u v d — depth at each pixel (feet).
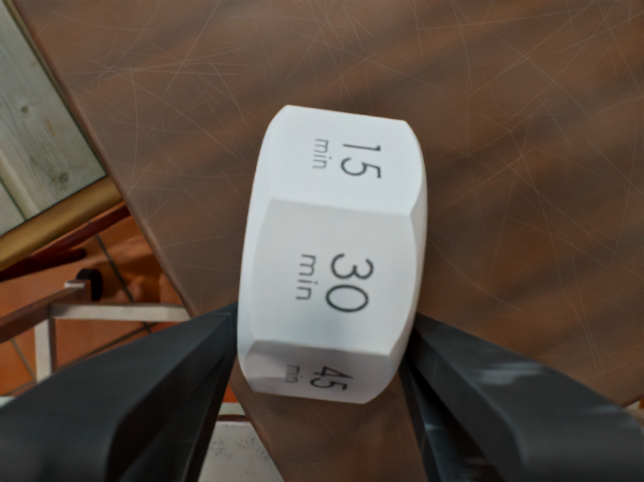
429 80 0.572
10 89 1.453
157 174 0.577
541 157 0.587
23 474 0.219
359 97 0.573
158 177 0.578
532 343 0.616
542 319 0.612
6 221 1.501
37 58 1.445
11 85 1.452
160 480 0.330
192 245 0.589
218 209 0.584
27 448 0.220
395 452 0.629
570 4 0.566
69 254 2.798
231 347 0.434
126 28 0.556
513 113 0.580
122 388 0.264
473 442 0.355
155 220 0.584
